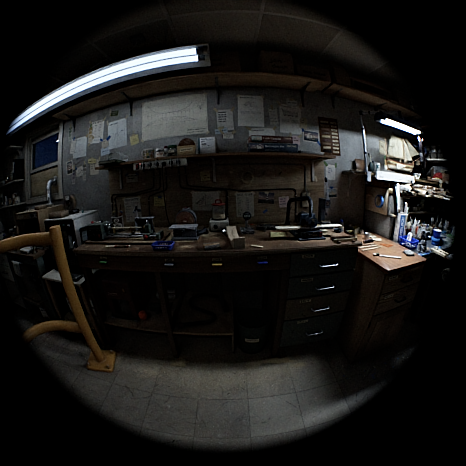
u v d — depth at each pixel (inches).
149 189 63.93
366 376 33.23
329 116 58.68
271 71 47.63
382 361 35.74
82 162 63.42
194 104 59.30
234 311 73.51
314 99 57.62
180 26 36.88
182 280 68.68
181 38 43.27
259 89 57.76
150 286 72.66
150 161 53.97
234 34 42.80
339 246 41.93
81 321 39.46
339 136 60.02
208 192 64.12
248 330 49.80
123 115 59.98
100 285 73.67
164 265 42.81
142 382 39.94
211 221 57.26
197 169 62.74
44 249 51.57
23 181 64.52
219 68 47.20
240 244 43.52
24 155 62.10
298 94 57.55
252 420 29.32
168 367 47.01
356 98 53.50
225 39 45.66
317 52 47.27
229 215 65.48
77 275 49.72
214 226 56.62
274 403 33.65
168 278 71.69
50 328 36.41
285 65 47.12
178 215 52.31
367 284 40.14
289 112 59.06
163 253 42.94
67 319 51.70
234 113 59.84
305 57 52.48
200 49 36.00
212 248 43.65
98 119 60.05
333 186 63.77
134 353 50.92
